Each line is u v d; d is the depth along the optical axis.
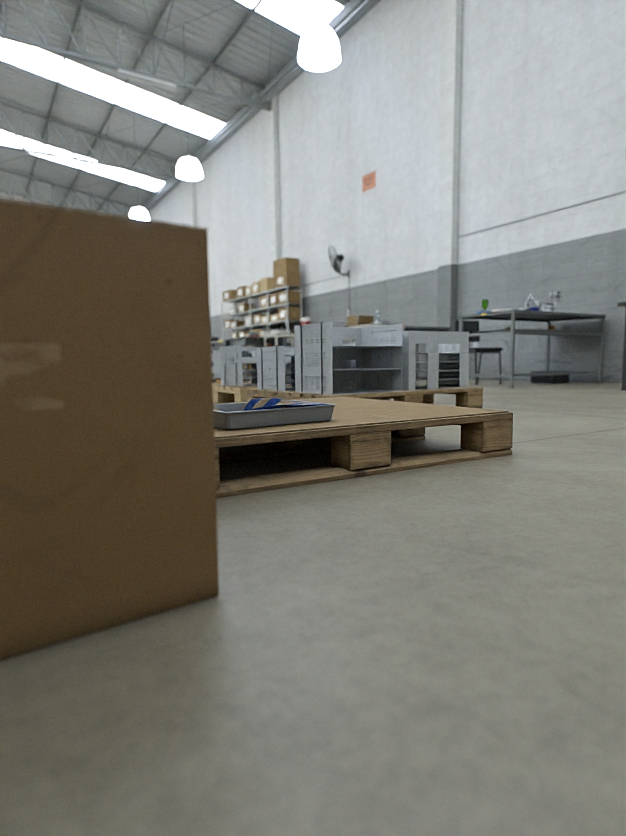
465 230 8.620
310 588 0.774
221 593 0.762
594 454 1.820
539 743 0.461
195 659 0.595
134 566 0.677
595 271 6.884
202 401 0.714
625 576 0.807
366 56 10.418
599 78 6.707
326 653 0.603
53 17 11.786
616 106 6.555
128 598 0.676
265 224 14.366
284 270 12.531
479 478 1.474
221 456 1.758
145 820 0.389
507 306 8.036
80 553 0.638
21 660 0.600
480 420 1.742
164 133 16.511
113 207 24.086
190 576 0.723
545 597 0.738
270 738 0.469
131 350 0.655
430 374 3.292
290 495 1.312
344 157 11.215
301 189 12.720
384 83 10.031
